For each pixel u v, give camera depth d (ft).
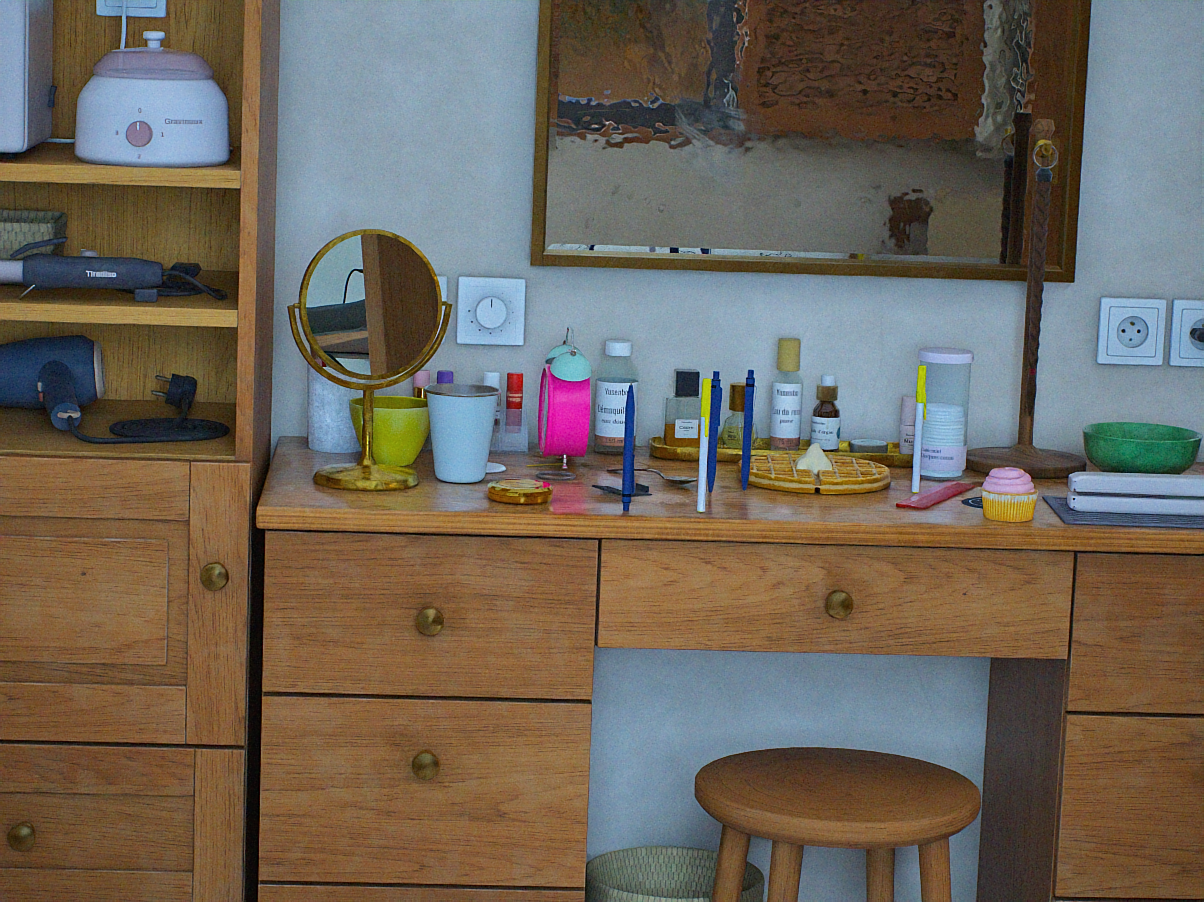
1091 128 12.336
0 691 11.063
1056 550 11.067
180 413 11.975
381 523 10.855
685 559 10.996
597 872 12.433
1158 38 12.291
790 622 11.053
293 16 12.102
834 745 12.695
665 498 11.286
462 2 12.127
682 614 11.028
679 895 12.642
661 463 12.039
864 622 11.067
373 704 11.024
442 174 12.233
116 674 11.098
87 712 11.092
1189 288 12.462
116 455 11.032
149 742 11.123
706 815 12.716
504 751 11.076
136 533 11.019
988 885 12.555
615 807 12.690
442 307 12.288
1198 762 11.217
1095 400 12.517
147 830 11.198
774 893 11.012
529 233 12.289
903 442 12.266
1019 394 12.497
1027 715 11.863
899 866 12.794
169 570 11.047
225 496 10.990
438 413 11.368
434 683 11.023
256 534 11.454
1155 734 11.191
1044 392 12.501
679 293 12.359
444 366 12.358
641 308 12.361
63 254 11.824
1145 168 12.373
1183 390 12.529
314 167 12.202
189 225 12.175
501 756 11.079
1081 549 11.003
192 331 12.243
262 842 11.085
